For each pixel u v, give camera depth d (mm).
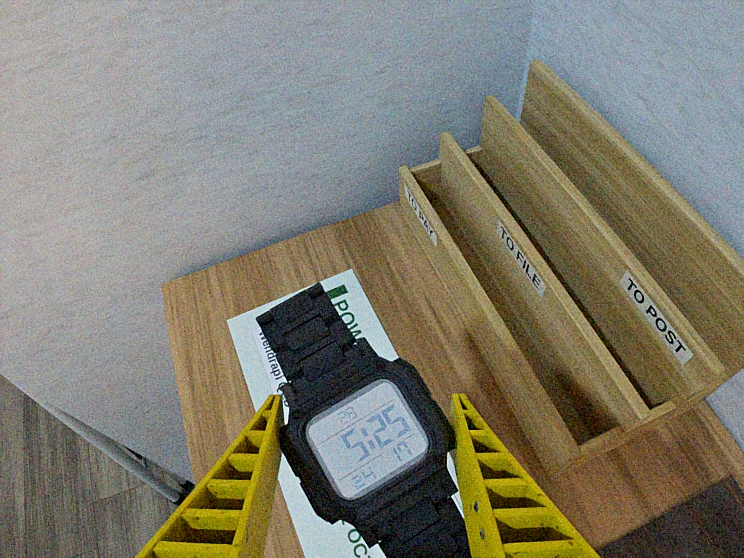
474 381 350
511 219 332
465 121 437
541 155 333
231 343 385
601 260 302
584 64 338
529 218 375
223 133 358
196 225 417
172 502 1042
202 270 429
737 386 298
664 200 281
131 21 275
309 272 417
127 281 437
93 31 271
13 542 1043
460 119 433
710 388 280
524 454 318
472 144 463
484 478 127
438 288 397
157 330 507
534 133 393
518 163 361
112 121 318
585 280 328
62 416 630
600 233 294
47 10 253
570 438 268
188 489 1091
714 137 256
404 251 420
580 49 335
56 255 385
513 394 319
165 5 276
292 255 429
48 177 331
